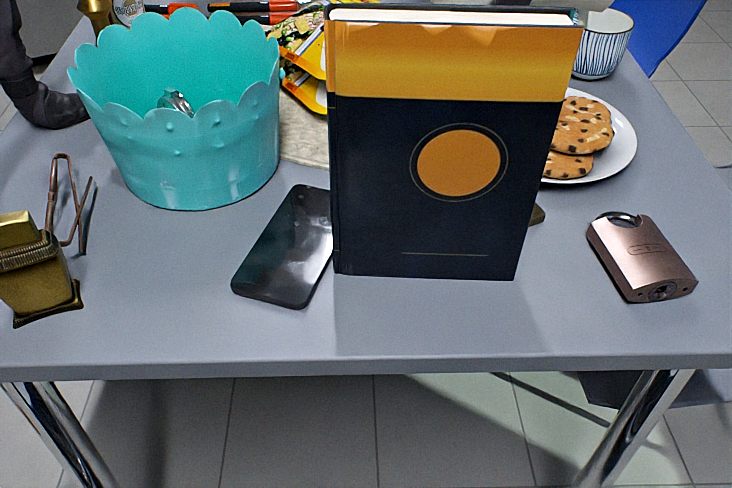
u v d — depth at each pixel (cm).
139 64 63.5
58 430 64.5
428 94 40.4
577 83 78.3
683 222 59.3
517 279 53.6
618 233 54.0
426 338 48.8
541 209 58.4
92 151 66.3
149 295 51.7
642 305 51.6
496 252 50.9
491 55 38.2
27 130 69.0
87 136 68.3
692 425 124.8
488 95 40.3
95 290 52.0
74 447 67.7
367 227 49.3
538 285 53.1
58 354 47.3
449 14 38.7
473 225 48.7
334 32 37.7
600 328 49.8
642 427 67.3
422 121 41.9
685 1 127.6
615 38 73.1
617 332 49.5
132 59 62.7
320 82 70.0
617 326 50.0
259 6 91.6
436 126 42.1
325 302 51.4
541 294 52.4
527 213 47.8
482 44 37.7
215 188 57.7
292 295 50.7
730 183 105.3
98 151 66.3
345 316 50.3
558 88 39.8
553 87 39.8
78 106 69.9
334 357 47.4
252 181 60.1
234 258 55.0
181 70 66.3
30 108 66.1
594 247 56.6
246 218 58.9
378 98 40.7
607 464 74.7
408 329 49.4
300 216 57.8
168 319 49.9
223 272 53.7
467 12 38.9
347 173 45.4
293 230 56.4
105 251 55.4
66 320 49.7
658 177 64.3
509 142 42.9
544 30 37.0
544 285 53.1
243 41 62.9
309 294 51.0
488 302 51.6
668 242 54.0
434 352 47.8
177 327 49.3
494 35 37.3
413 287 52.7
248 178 59.3
